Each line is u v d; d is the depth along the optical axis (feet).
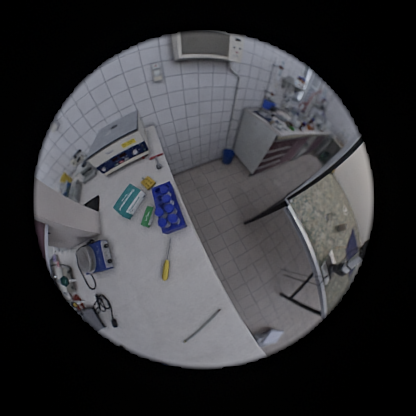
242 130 4.119
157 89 1.774
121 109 1.761
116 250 1.299
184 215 1.551
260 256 3.796
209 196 4.907
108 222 1.479
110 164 1.664
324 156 5.751
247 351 0.519
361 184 1.059
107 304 0.853
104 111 1.498
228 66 1.575
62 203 0.712
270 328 2.151
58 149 1.126
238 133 4.469
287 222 4.338
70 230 0.812
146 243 1.375
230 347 0.626
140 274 1.183
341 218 1.545
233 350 0.578
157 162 1.910
